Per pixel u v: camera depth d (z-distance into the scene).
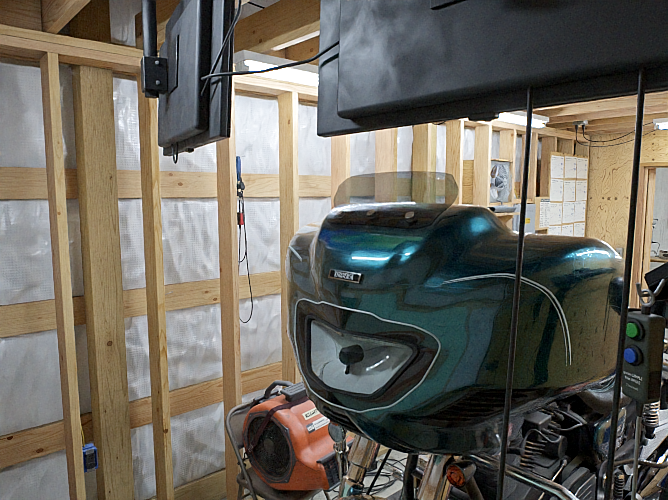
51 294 2.329
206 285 2.836
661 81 0.541
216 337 2.914
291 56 2.750
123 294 2.528
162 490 2.501
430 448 1.022
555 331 0.899
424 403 0.961
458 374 0.928
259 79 2.619
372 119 0.868
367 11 0.826
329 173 3.409
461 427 1.012
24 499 2.318
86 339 2.445
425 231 1.006
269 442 2.369
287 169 2.856
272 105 3.034
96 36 2.212
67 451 2.235
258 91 2.763
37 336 2.311
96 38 2.213
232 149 2.549
